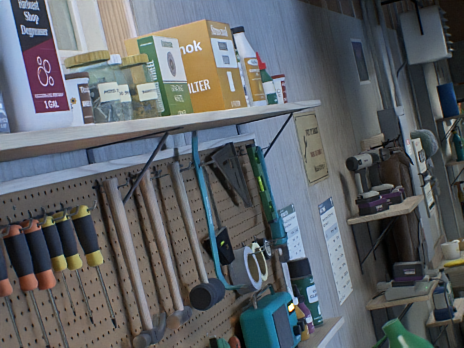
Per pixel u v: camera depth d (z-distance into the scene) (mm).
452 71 11171
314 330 3115
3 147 1344
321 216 4085
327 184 4314
